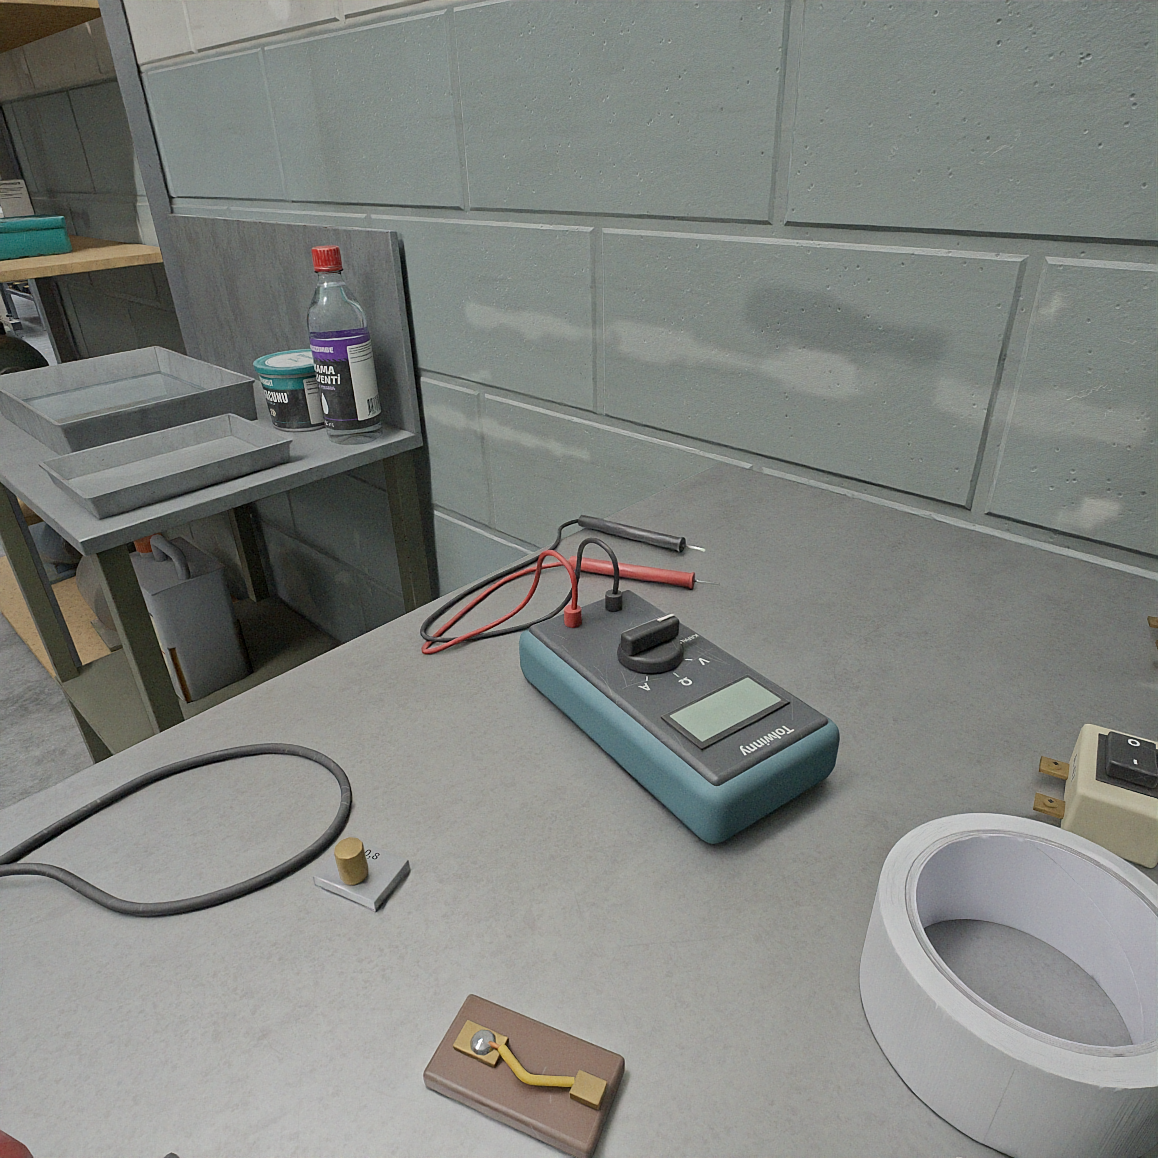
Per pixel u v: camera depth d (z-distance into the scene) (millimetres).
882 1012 262
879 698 433
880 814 359
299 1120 253
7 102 1814
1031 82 498
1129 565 564
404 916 319
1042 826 291
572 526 970
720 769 337
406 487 1135
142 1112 256
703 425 777
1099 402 538
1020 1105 225
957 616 503
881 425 652
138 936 314
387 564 1341
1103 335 522
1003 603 515
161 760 405
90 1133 250
